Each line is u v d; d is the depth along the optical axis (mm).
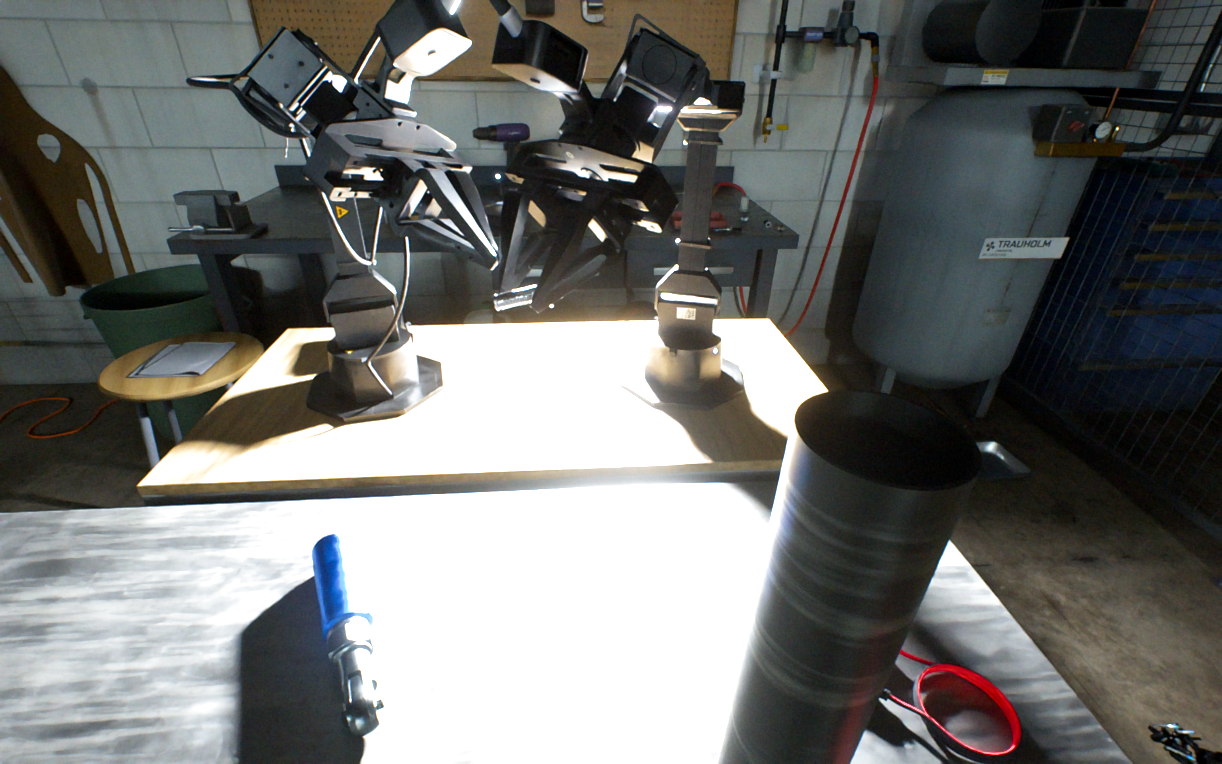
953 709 487
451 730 465
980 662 525
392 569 609
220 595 576
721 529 668
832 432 184
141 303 2235
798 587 168
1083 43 1793
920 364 2185
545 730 466
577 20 2017
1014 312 2043
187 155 2156
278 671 507
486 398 895
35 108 2040
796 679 183
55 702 480
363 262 760
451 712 478
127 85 2028
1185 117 2330
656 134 433
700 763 446
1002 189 1830
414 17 364
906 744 461
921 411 170
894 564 149
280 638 535
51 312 2413
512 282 432
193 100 2067
